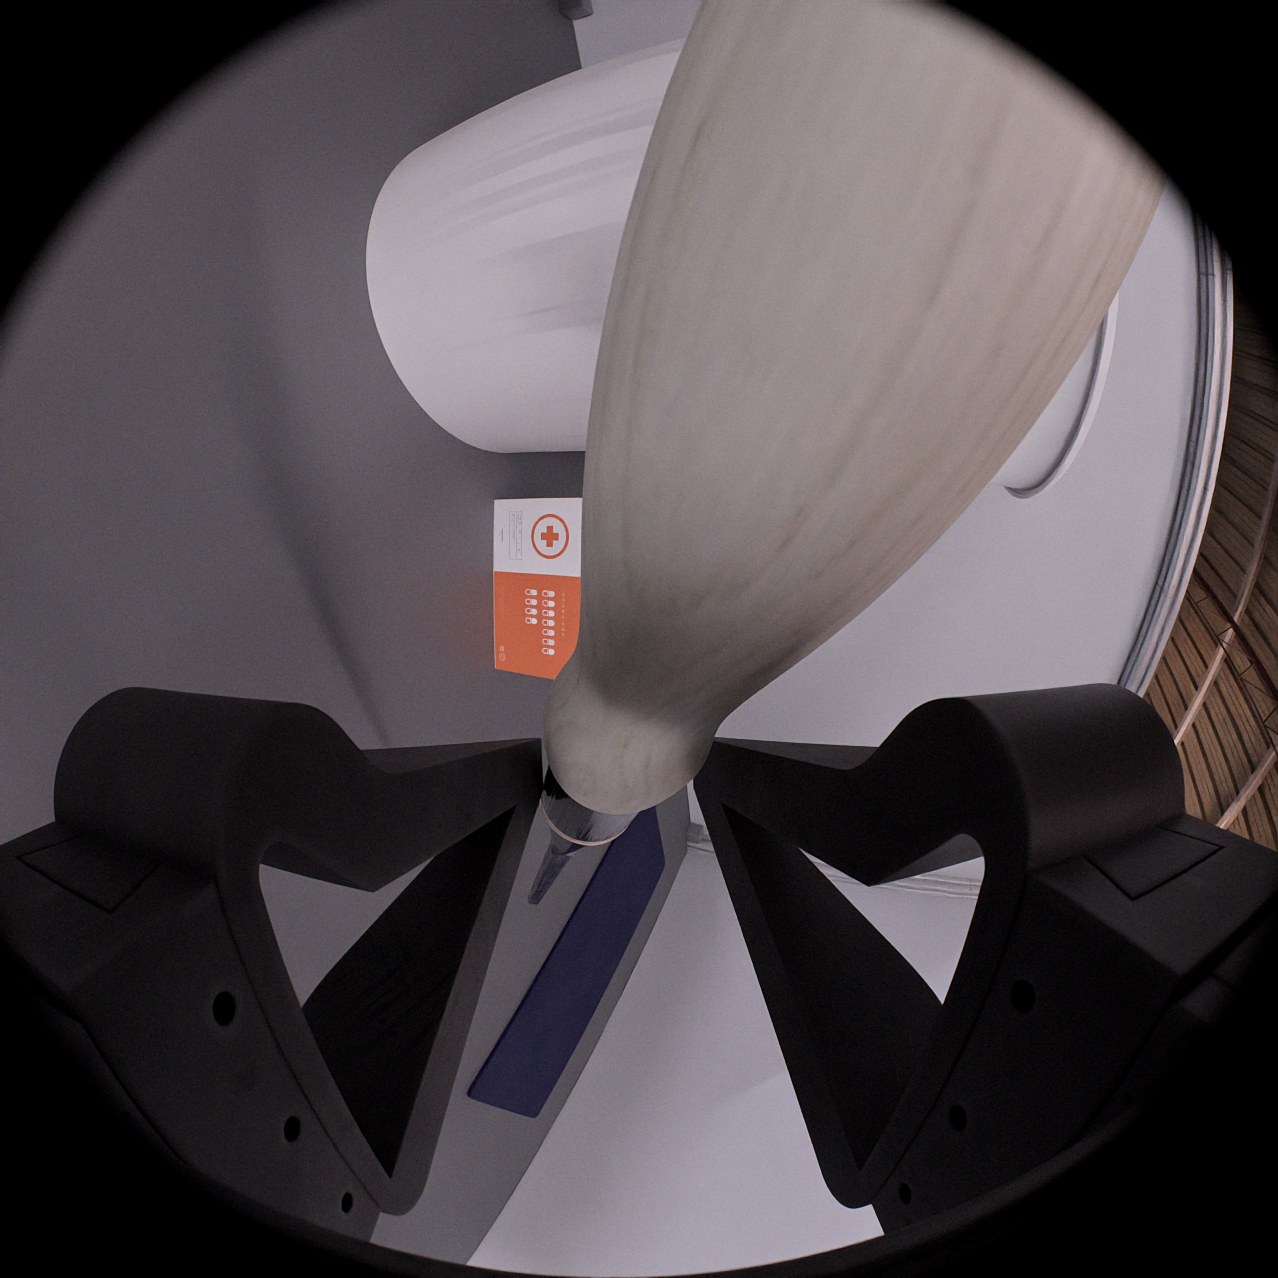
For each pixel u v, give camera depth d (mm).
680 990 763
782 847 71
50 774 116
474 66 226
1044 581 476
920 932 753
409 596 313
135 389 135
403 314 236
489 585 384
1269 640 1990
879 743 704
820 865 898
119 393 128
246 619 211
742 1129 539
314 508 239
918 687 627
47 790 114
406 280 222
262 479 207
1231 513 2532
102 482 132
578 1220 430
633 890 737
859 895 848
